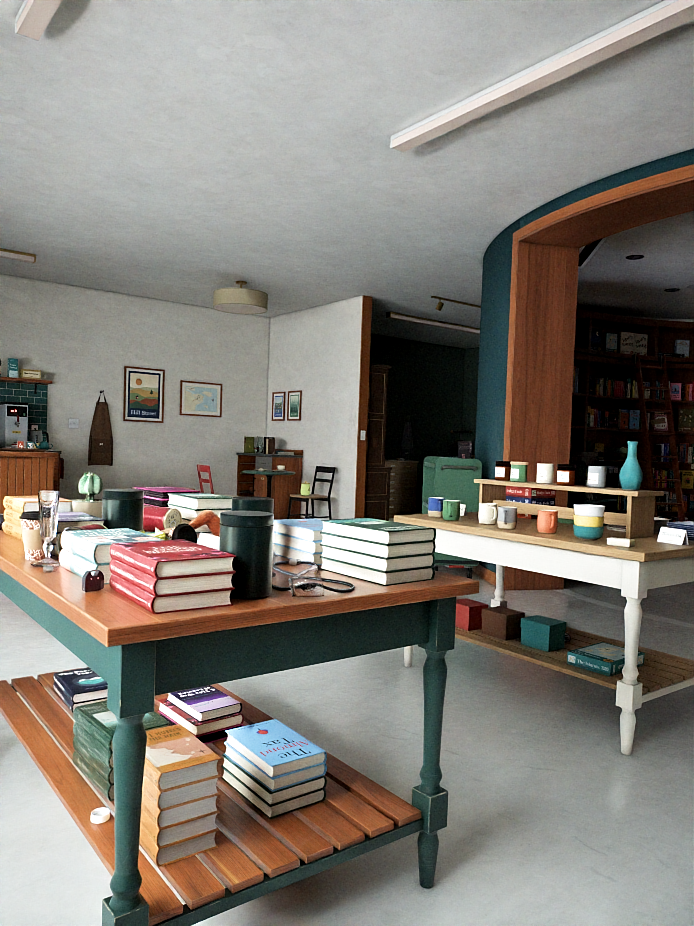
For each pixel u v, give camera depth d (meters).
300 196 5.076
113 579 1.433
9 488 5.943
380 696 3.034
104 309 8.600
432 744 1.703
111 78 3.501
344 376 8.614
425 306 8.855
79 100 3.743
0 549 1.899
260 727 1.856
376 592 1.514
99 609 1.279
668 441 9.034
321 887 1.711
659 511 8.742
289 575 1.673
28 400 8.119
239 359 9.749
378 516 8.711
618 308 8.559
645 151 4.121
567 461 5.523
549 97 3.534
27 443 6.477
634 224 4.864
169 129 4.054
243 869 1.442
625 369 8.927
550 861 1.854
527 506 3.321
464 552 3.168
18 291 8.007
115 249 6.688
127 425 8.842
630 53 3.122
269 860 1.476
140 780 1.252
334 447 8.765
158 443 9.099
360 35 3.059
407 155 4.297
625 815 2.105
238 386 9.760
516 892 1.719
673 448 8.325
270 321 10.002
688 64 3.193
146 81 3.518
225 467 9.699
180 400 9.231
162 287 8.293
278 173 4.658
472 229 5.694
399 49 3.155
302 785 1.692
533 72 3.246
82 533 1.644
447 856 1.860
